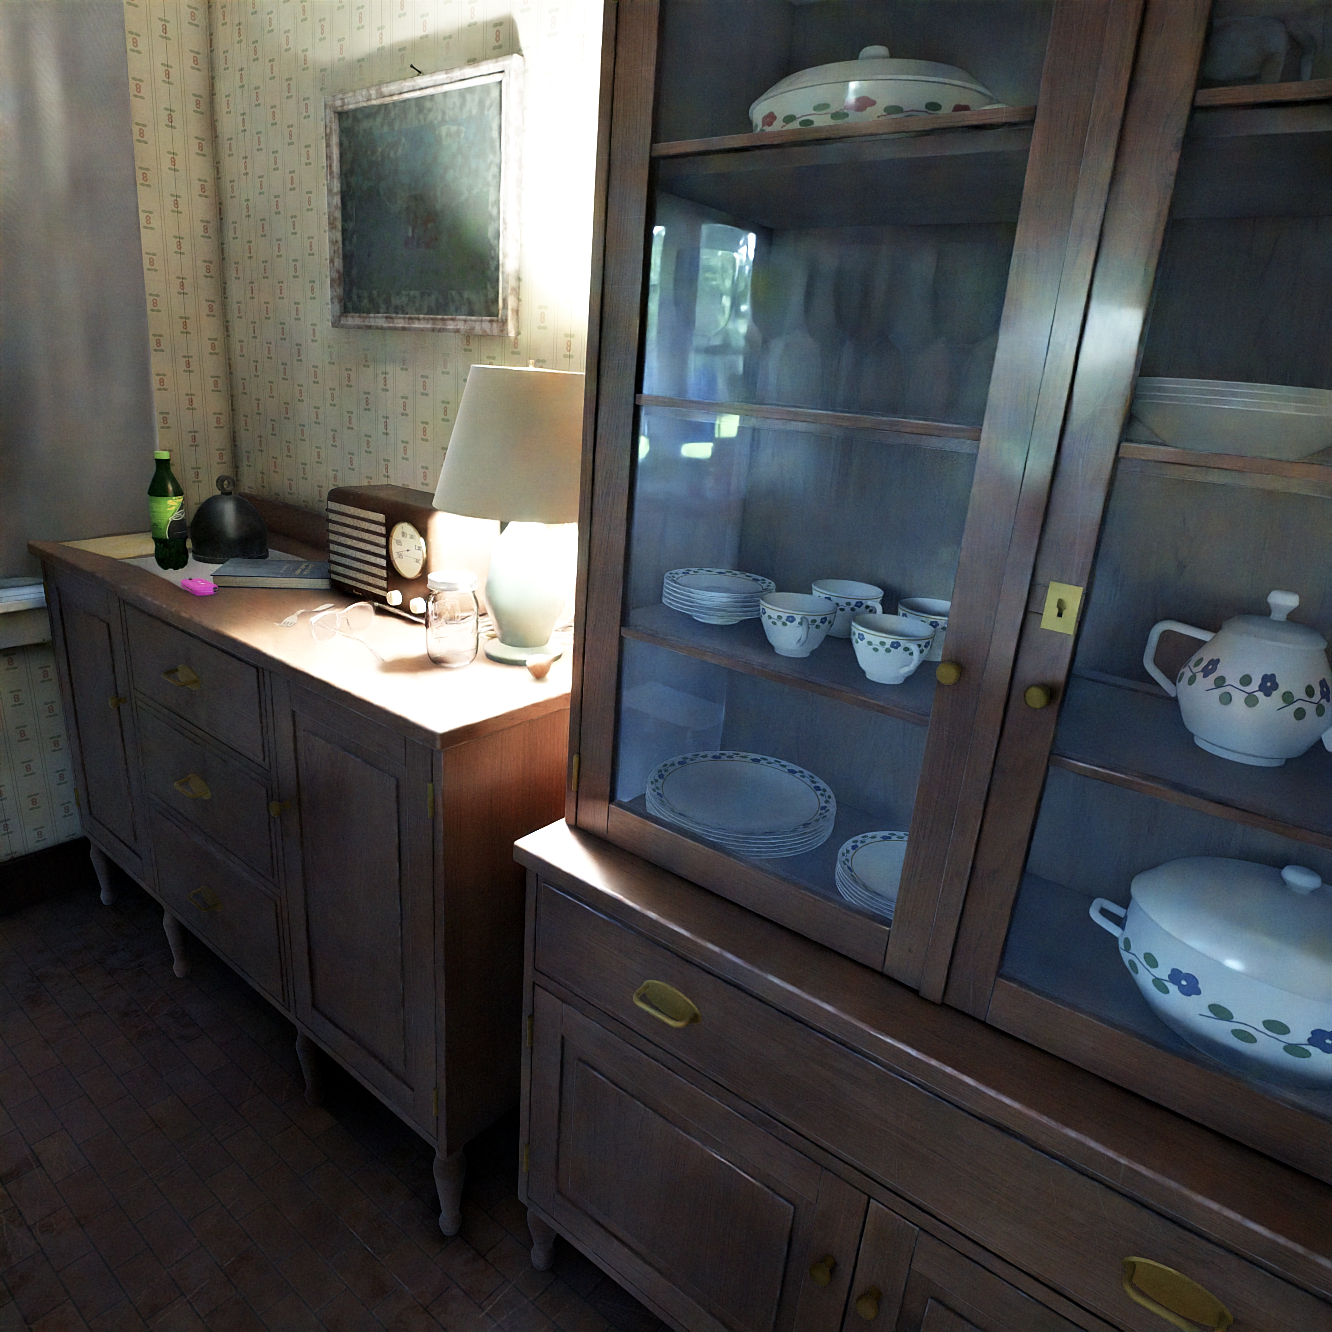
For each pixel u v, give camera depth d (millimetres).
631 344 962
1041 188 685
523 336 1561
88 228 1836
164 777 1696
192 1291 1291
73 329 1841
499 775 1208
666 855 1088
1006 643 770
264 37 1849
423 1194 1484
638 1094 1116
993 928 840
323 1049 1514
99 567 1711
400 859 1238
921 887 879
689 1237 1106
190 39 1947
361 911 1329
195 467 2204
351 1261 1360
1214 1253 696
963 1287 860
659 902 1029
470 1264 1373
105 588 1652
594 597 1074
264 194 1962
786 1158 972
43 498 1870
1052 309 699
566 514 1215
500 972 1317
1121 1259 747
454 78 1505
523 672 1313
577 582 1086
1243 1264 684
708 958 964
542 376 1190
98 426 1933
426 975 1249
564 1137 1236
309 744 1322
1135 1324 751
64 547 1849
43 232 1754
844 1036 871
